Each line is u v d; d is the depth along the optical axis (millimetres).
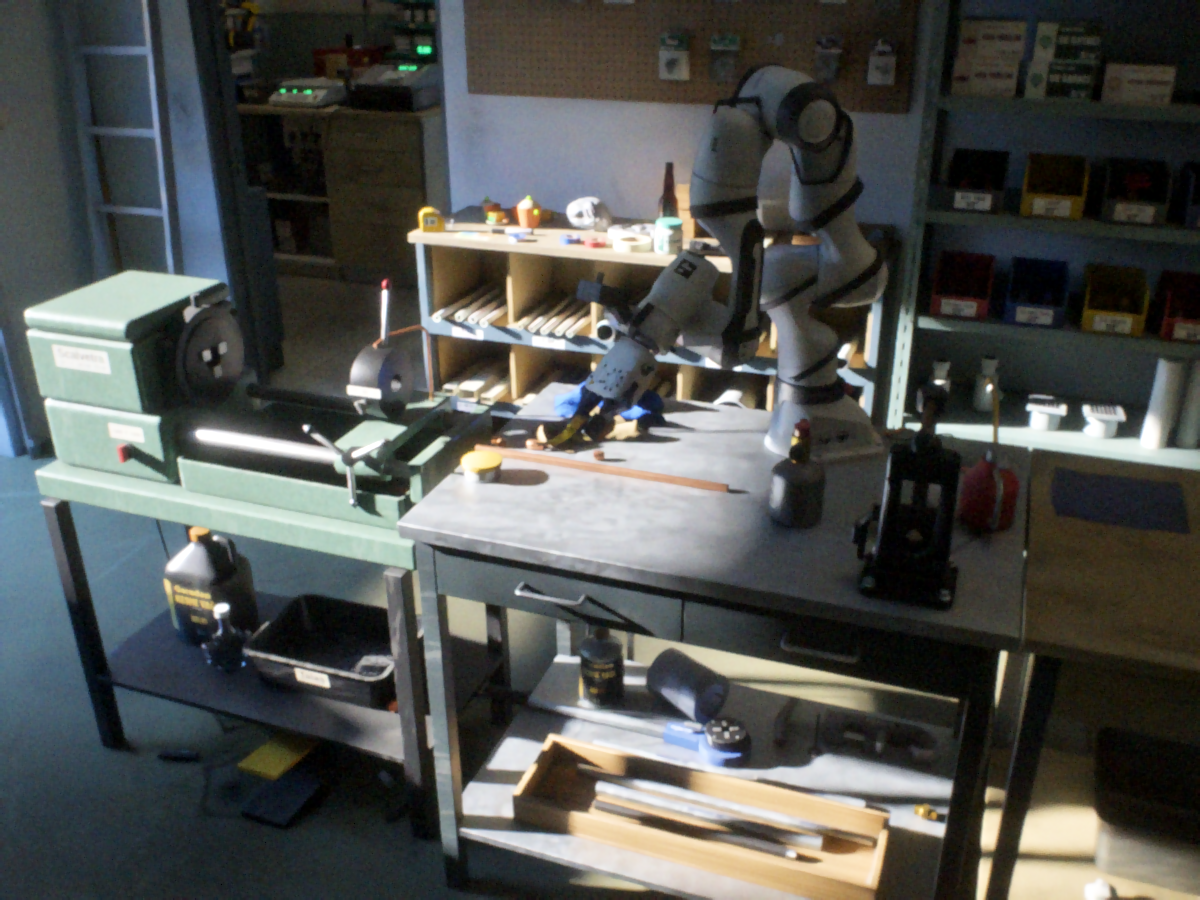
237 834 2381
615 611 1814
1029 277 3134
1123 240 3141
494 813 2201
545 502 1937
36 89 3964
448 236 3422
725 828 2149
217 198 4173
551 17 3432
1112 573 1711
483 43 3542
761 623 1725
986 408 3238
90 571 3370
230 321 2358
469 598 1912
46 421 4234
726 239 1828
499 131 3670
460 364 3840
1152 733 1569
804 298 1978
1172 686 1530
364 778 2540
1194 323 2813
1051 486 1979
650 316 1844
